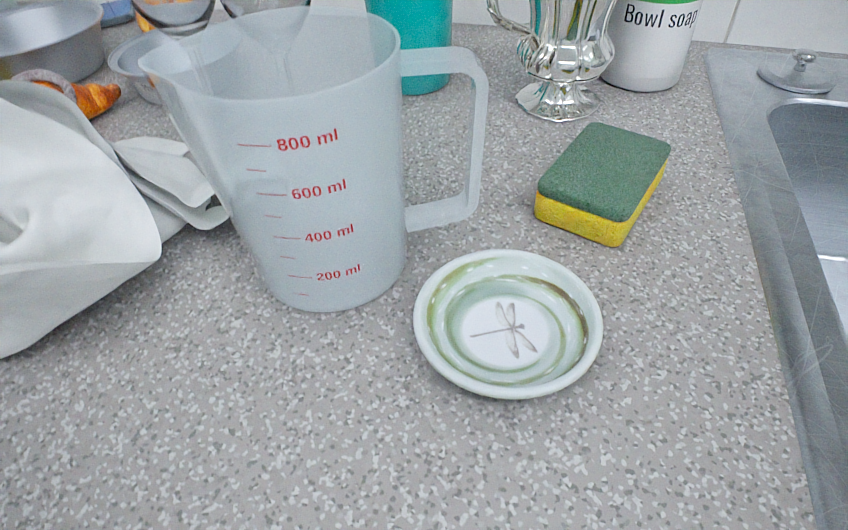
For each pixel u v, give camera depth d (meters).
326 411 0.257
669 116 0.447
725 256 0.324
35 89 0.296
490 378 0.255
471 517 0.219
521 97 0.469
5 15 0.559
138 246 0.305
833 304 0.291
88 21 0.575
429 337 0.265
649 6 0.424
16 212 0.282
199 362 0.280
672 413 0.250
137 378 0.274
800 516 0.213
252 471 0.236
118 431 0.252
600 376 0.266
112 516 0.222
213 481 0.233
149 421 0.255
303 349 0.284
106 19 0.639
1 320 0.250
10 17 0.561
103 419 0.257
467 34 0.587
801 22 0.525
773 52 0.533
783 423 0.243
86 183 0.292
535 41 0.406
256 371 0.275
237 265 0.333
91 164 0.302
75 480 0.234
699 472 0.229
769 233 0.332
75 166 0.301
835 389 0.252
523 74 0.511
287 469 0.236
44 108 0.311
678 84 0.488
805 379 0.255
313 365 0.277
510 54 0.545
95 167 0.302
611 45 0.420
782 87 0.471
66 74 0.519
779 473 0.226
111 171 0.302
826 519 0.208
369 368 0.274
